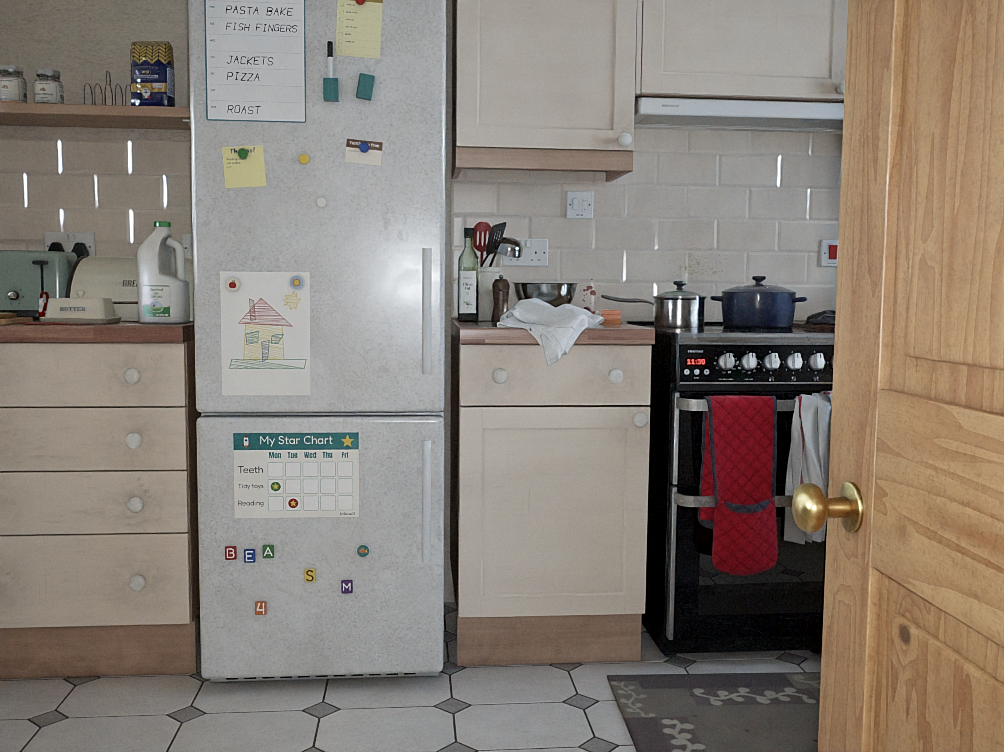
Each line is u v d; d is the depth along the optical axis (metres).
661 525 2.612
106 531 2.405
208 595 2.357
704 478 2.472
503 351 2.458
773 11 2.710
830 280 3.113
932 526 0.856
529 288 2.830
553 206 3.007
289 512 2.357
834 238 3.102
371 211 2.311
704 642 2.613
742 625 2.559
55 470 2.380
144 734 2.174
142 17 2.850
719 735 2.182
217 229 2.281
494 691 2.421
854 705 1.006
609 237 3.033
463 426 2.466
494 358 2.457
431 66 2.293
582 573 2.537
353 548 2.381
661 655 2.668
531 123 2.675
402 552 2.393
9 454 2.366
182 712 2.286
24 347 2.346
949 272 0.838
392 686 2.446
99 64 2.850
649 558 2.744
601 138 2.691
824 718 1.079
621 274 3.048
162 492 2.409
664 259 3.056
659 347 2.636
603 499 2.524
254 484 2.343
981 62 0.791
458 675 2.518
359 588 2.391
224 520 2.344
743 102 2.752
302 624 2.386
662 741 2.150
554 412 2.485
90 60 2.847
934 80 0.862
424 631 2.417
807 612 2.573
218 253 2.286
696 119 2.846
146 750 2.100
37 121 2.758
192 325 2.465
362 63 2.277
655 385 2.679
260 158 2.275
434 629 2.419
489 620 2.570
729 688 2.438
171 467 2.406
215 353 2.306
